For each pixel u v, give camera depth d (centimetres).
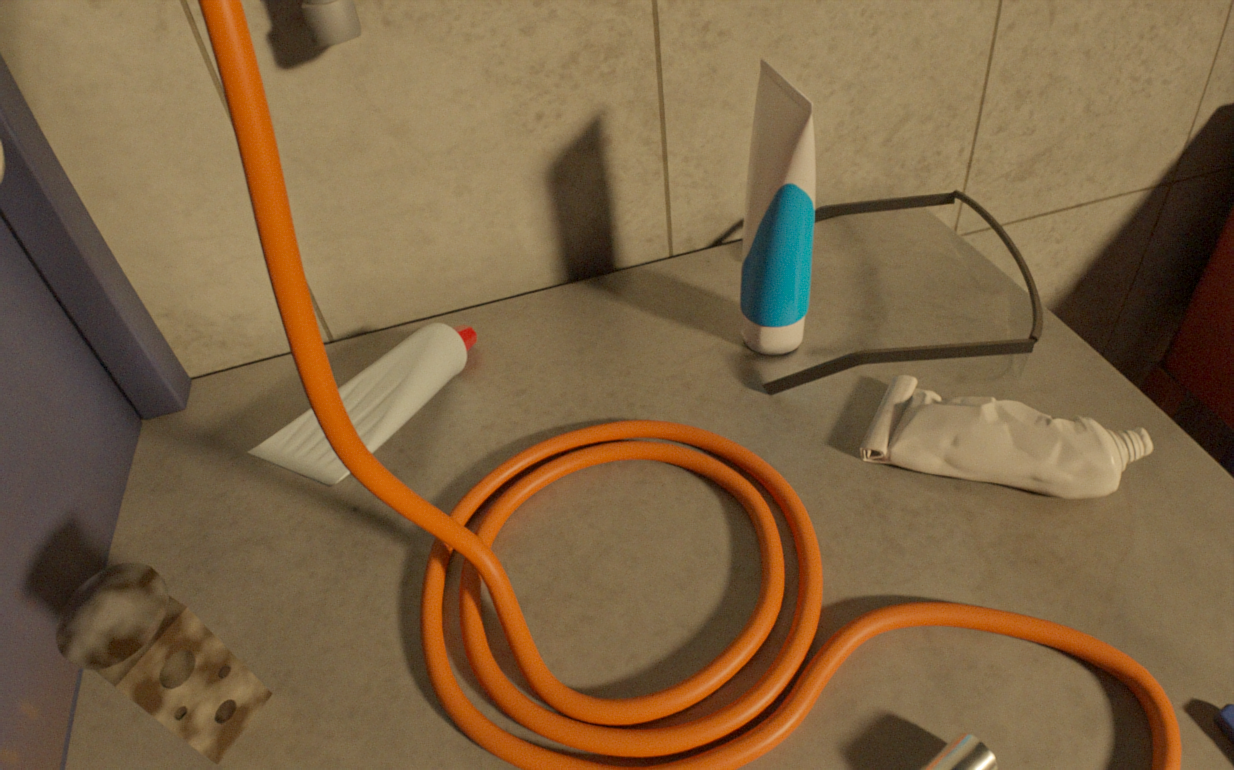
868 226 52.8
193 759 28.8
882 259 49.6
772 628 31.0
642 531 35.3
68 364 38.1
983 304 45.1
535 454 38.6
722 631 31.1
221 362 49.3
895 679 28.7
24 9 33.0
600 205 49.8
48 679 29.5
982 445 34.1
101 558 36.5
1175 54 54.8
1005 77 52.0
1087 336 75.8
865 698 28.3
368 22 38.6
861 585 32.0
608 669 30.4
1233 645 27.4
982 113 53.5
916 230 51.8
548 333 47.4
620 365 44.4
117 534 38.4
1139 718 26.0
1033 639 28.6
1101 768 24.9
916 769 26.0
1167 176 63.6
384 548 36.1
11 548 29.7
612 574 33.7
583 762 26.8
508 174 46.5
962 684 28.1
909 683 28.5
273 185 18.7
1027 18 49.3
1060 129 56.6
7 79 32.6
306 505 38.7
